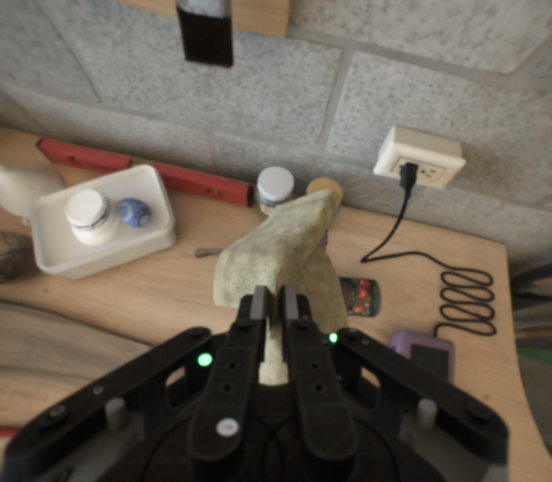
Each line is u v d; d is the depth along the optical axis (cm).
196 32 29.3
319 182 55.9
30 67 51.3
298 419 8.3
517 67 34.9
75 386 45.9
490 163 47.8
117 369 9.7
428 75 37.6
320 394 8.4
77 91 53.1
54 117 61.1
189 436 6.7
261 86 44.8
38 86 54.5
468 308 58.6
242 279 18.0
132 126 58.9
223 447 6.5
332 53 38.0
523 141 42.8
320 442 6.7
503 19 31.6
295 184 64.2
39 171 59.6
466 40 33.2
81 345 48.4
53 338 48.4
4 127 67.1
